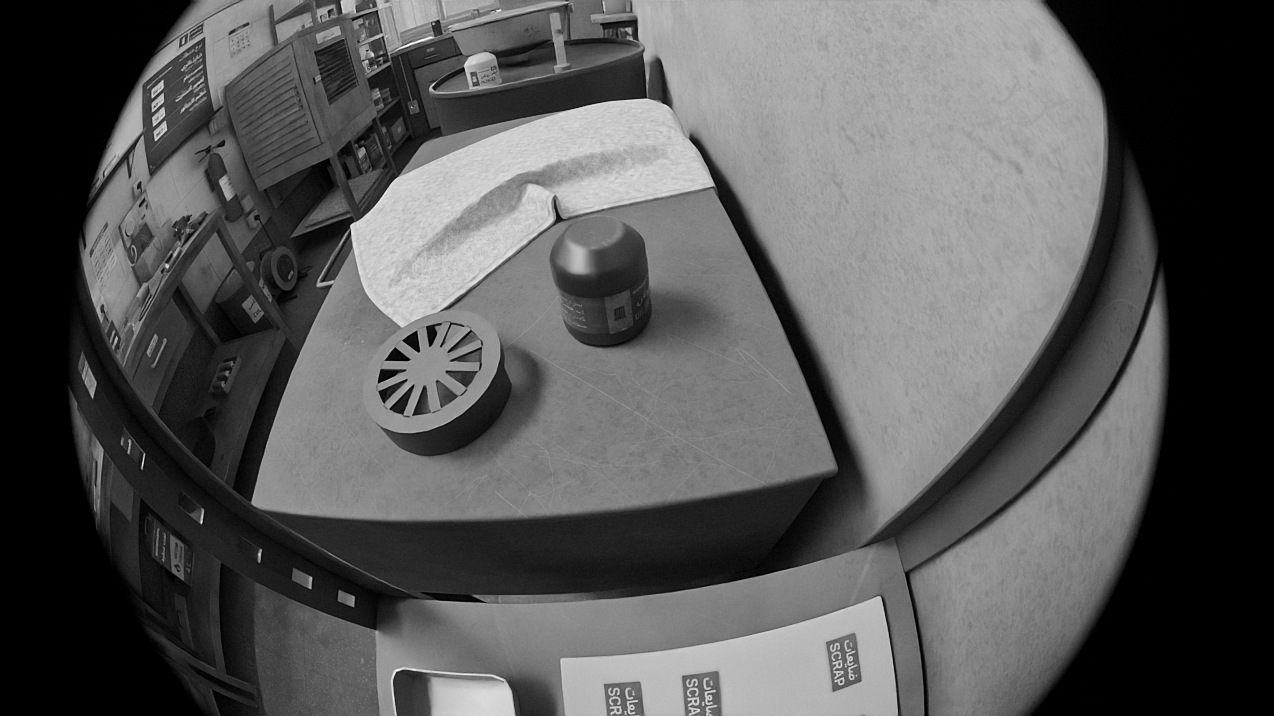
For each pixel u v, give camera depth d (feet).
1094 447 0.267
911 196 0.723
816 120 1.049
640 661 0.744
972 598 0.531
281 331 5.038
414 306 1.354
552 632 0.816
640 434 0.991
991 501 0.510
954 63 0.437
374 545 1.079
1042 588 0.314
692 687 0.688
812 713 0.596
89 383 1.134
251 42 4.387
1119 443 0.195
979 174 0.495
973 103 0.439
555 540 1.034
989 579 0.492
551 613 0.847
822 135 1.041
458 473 0.961
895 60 0.606
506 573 1.299
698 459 0.934
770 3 1.041
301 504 0.911
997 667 0.340
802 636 0.729
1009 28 0.229
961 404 0.652
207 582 2.448
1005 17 0.218
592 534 1.013
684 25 2.159
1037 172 0.344
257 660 2.472
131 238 2.423
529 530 0.966
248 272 4.291
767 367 1.076
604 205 1.631
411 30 10.387
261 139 5.233
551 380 1.118
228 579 3.158
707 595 0.844
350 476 0.967
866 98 0.771
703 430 0.980
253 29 4.204
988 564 0.508
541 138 2.207
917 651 0.635
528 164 1.981
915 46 0.521
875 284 0.947
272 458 1.011
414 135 11.688
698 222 1.520
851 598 0.777
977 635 0.467
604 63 2.667
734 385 1.051
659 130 2.089
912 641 0.658
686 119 2.754
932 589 0.690
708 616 0.812
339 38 5.380
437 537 0.999
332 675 2.643
